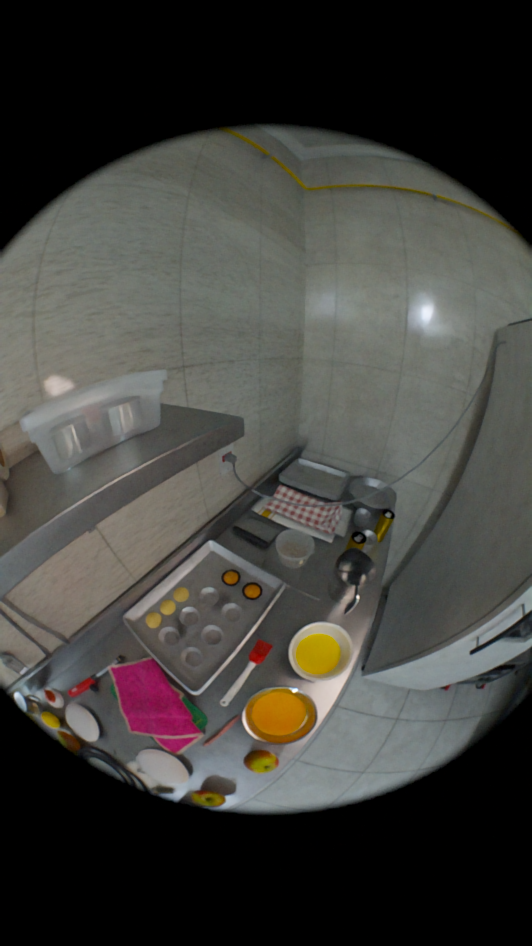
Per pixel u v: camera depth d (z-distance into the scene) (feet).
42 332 0.481
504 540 0.951
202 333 1.463
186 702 0.824
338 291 2.285
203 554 2.142
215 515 2.401
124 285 0.762
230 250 1.228
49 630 0.600
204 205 0.714
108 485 0.469
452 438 2.337
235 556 2.077
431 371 2.145
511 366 1.009
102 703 0.526
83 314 0.651
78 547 1.021
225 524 2.481
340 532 2.438
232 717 0.769
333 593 1.668
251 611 1.632
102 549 1.210
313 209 1.507
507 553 0.845
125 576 1.434
